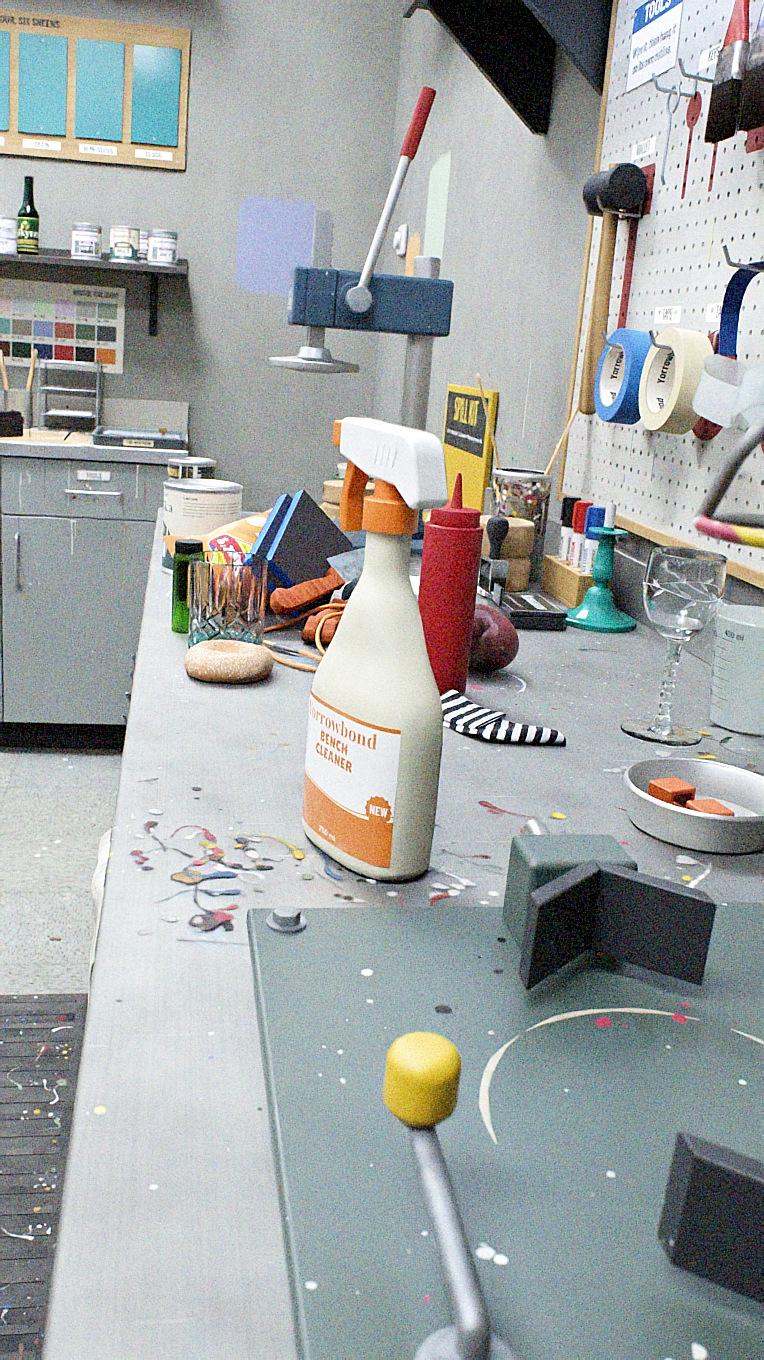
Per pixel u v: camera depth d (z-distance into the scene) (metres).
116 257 3.221
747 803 0.834
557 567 1.566
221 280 3.500
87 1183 0.417
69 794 2.999
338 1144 0.433
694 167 1.328
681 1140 0.364
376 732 0.656
